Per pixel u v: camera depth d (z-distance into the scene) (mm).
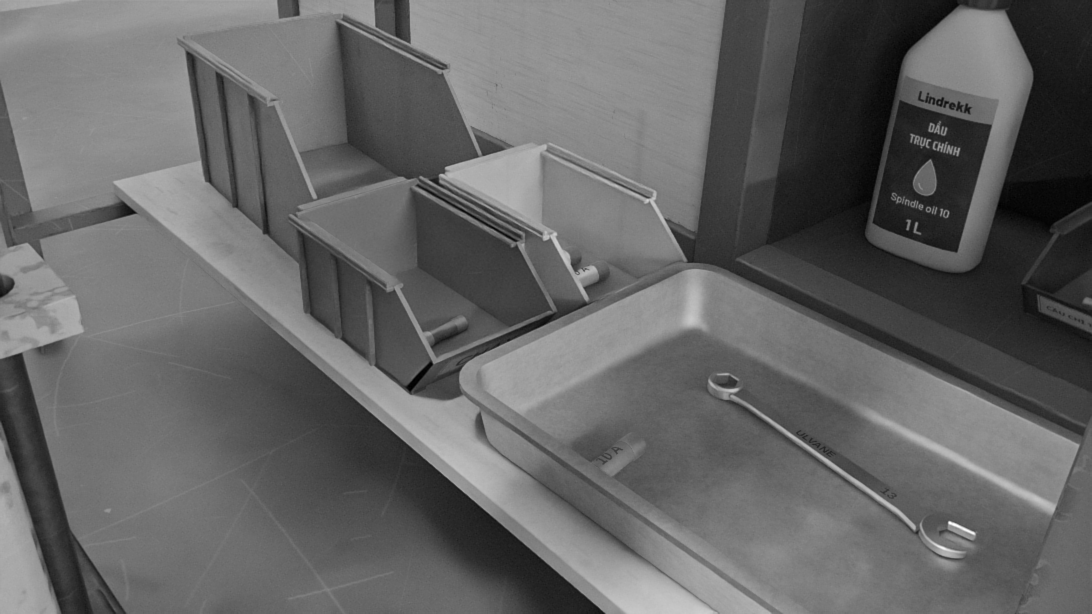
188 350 885
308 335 670
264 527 701
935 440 583
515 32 1007
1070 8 886
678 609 478
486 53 1052
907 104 833
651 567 501
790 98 829
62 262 1010
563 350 611
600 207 747
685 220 911
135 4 1839
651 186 930
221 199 843
